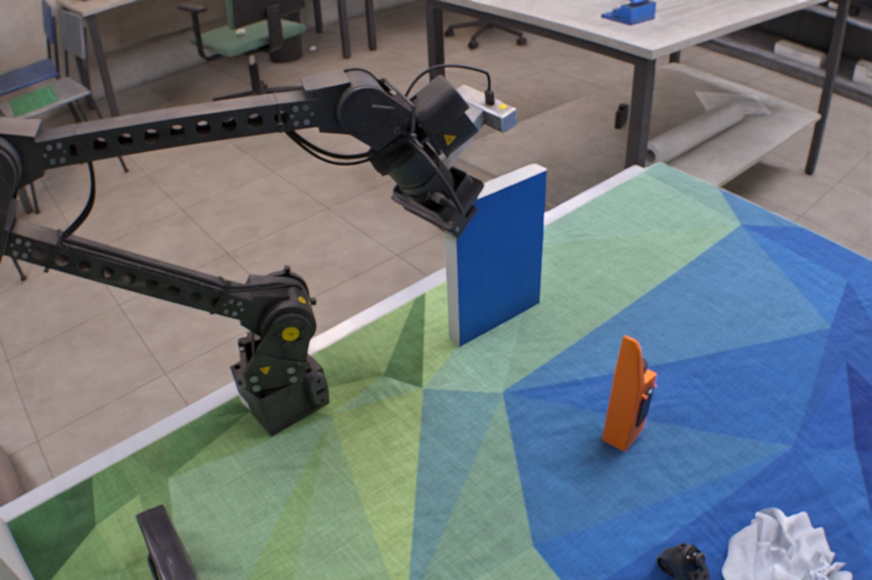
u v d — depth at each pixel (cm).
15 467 170.8
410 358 100.1
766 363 95.0
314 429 89.8
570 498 79.2
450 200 81.1
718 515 75.3
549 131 254.6
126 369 203.4
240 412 92.5
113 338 215.5
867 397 87.7
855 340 97.3
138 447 87.8
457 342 101.4
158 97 392.8
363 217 267.9
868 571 66.1
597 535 74.8
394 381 96.5
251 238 259.8
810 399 88.6
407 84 379.7
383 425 90.0
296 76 401.5
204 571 72.3
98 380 199.5
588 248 120.3
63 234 68.1
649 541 73.5
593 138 248.9
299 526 77.5
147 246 259.3
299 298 83.4
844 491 75.6
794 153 302.1
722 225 124.7
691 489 78.7
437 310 108.5
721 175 224.7
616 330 102.8
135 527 76.9
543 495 79.9
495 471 83.2
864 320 100.9
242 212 275.8
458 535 76.0
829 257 115.1
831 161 295.6
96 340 214.9
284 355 84.0
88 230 272.0
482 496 80.3
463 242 91.3
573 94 360.2
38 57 362.3
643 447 84.6
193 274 75.8
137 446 87.9
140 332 217.6
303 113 70.0
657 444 84.8
